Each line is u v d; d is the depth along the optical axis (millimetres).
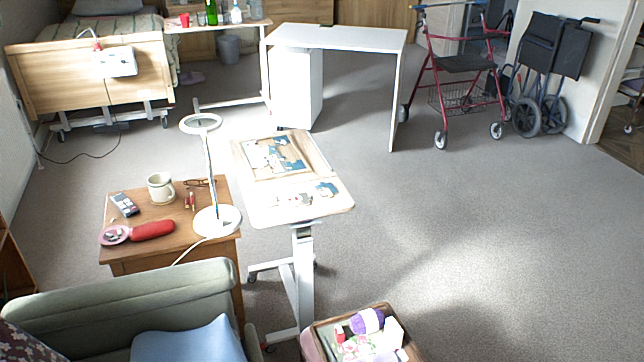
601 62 3087
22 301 1308
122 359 1348
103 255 1503
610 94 3176
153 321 1403
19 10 3449
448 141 3438
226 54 4820
